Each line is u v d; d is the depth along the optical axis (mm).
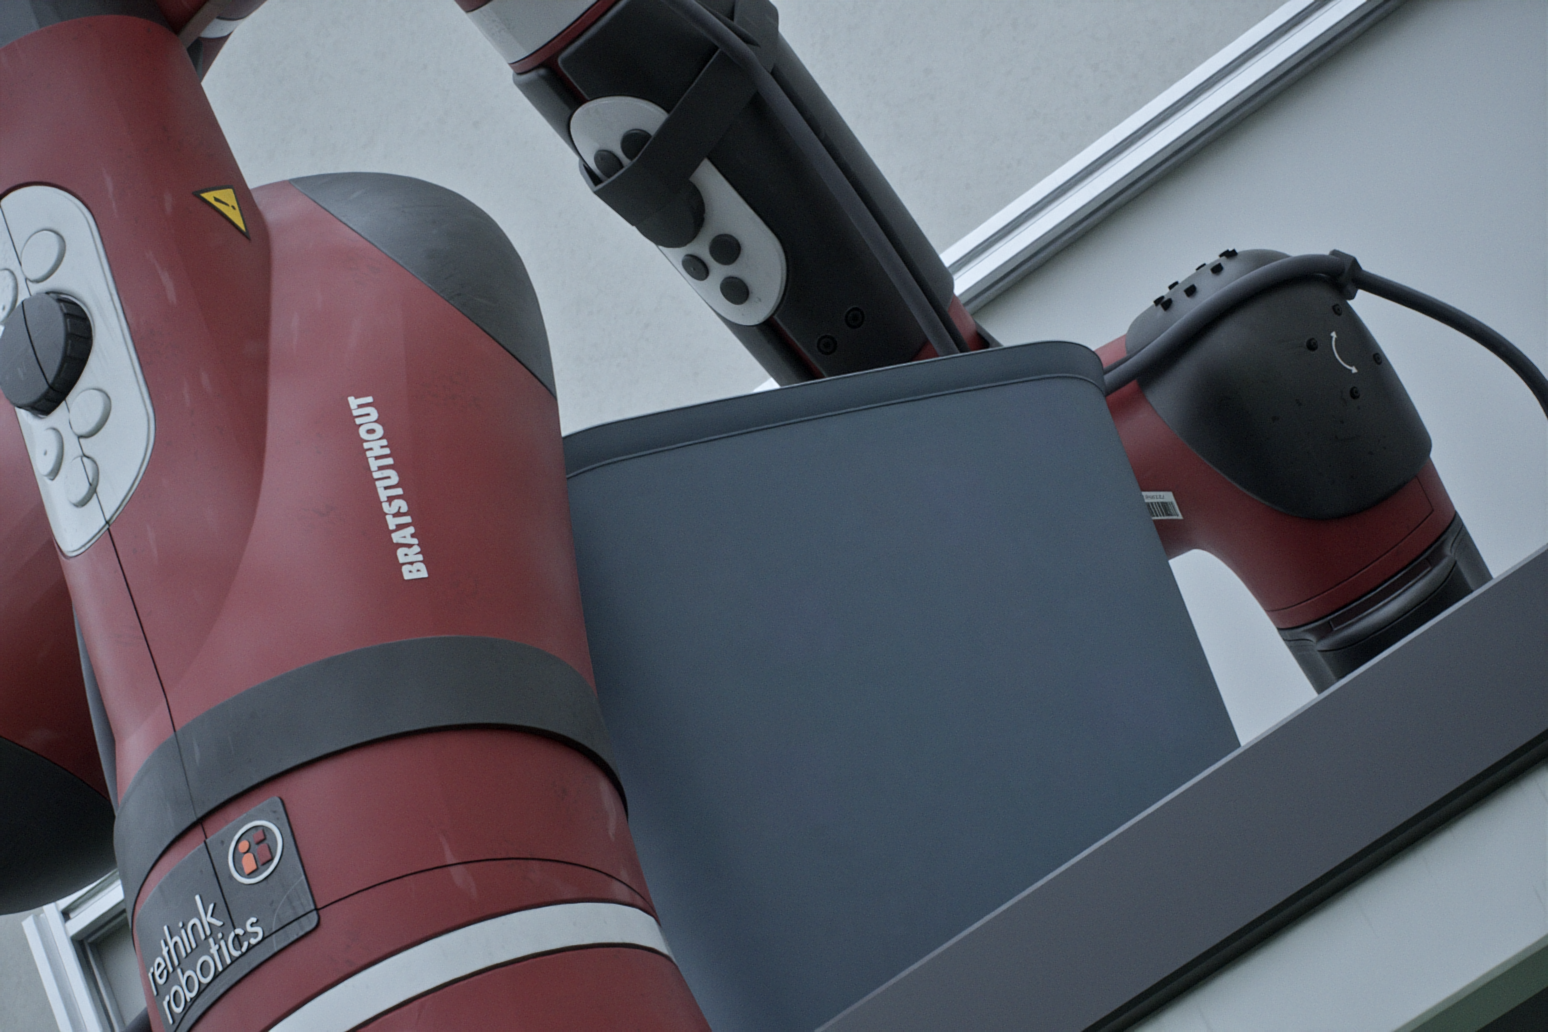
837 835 1253
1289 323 1508
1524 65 2240
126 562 1067
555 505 1104
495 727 1032
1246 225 2299
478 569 1059
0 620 1203
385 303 1114
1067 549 1343
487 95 2820
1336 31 2272
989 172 2616
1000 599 1321
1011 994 856
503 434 1096
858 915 1242
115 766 1139
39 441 1098
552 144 2786
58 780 1222
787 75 1560
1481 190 2237
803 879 1241
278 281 1125
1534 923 817
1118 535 1357
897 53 2666
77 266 1106
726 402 1311
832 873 1245
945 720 1289
